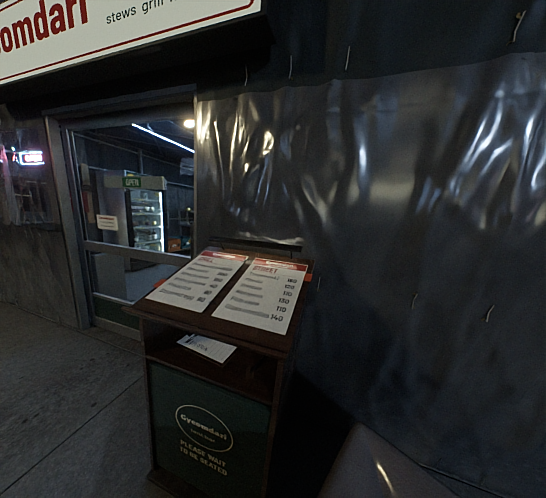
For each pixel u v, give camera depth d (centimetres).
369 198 65.4
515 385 61.4
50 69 80.2
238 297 52.9
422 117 56.8
